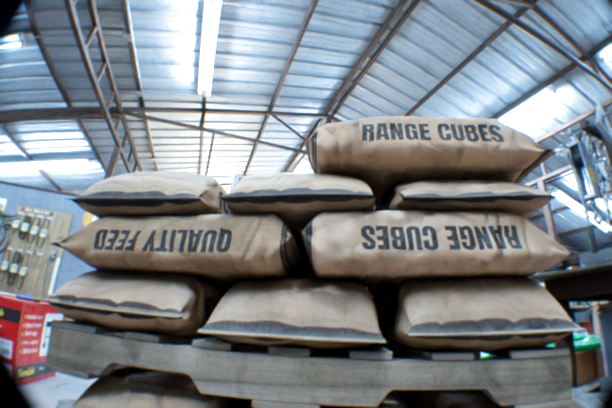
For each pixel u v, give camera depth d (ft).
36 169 19.554
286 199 2.432
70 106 14.349
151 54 12.953
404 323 2.205
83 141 17.946
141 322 2.200
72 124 16.123
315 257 2.253
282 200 2.443
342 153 2.565
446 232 2.253
